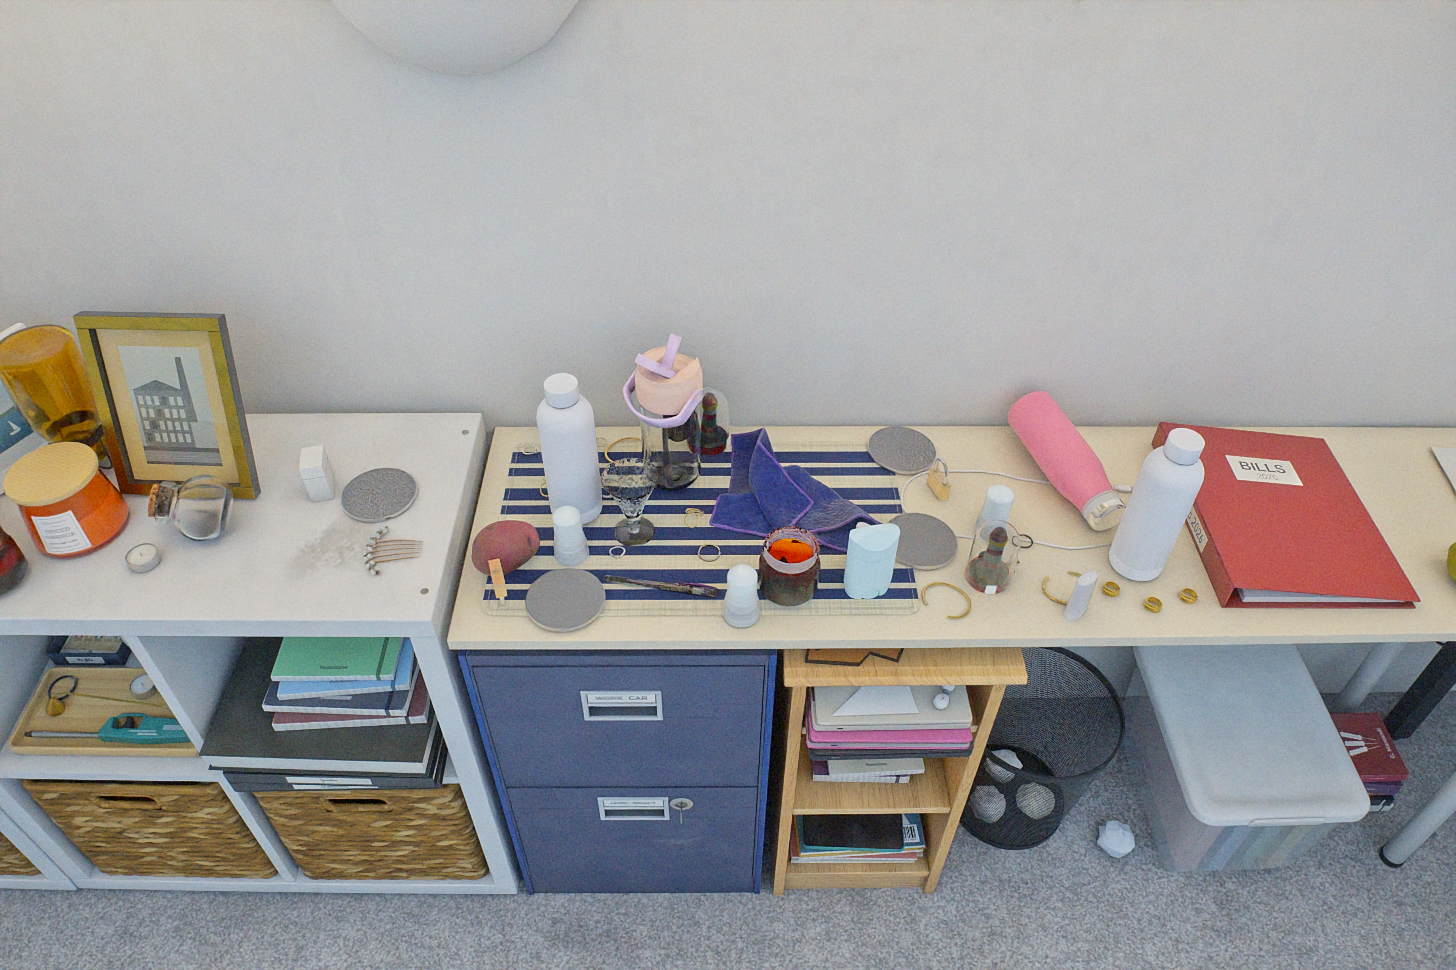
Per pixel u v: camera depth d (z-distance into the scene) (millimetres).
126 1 1105
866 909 1751
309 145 1230
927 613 1284
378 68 1166
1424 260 1355
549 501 1375
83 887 1731
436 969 1670
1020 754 1966
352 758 1372
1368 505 1427
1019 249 1343
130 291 1370
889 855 1716
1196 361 1474
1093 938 1714
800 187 1279
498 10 1012
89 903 1736
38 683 1582
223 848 1641
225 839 1617
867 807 1568
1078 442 1407
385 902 1750
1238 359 1471
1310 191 1284
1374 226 1319
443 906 1747
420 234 1318
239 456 1326
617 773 1476
